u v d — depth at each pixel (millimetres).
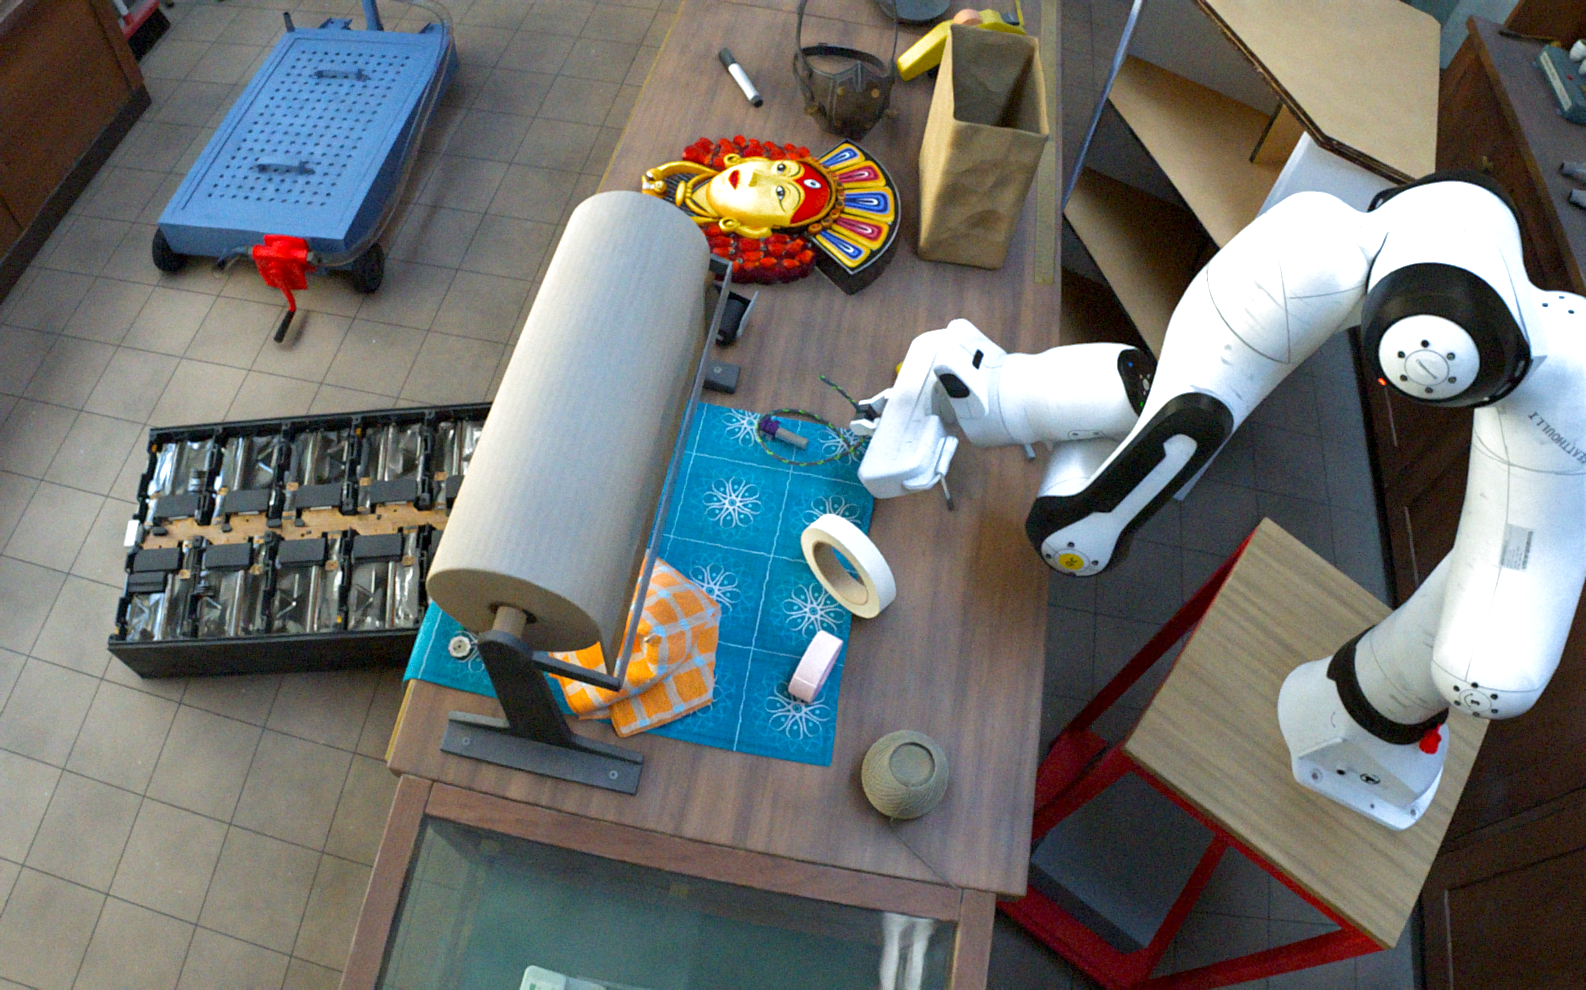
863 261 1307
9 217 2280
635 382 854
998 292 1349
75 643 1886
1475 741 1098
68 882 1649
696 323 1026
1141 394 897
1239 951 1807
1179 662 1121
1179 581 2212
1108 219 2274
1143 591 2191
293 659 1865
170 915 1649
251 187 2333
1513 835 1584
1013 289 1354
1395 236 664
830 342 1278
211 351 2287
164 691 1863
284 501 1970
